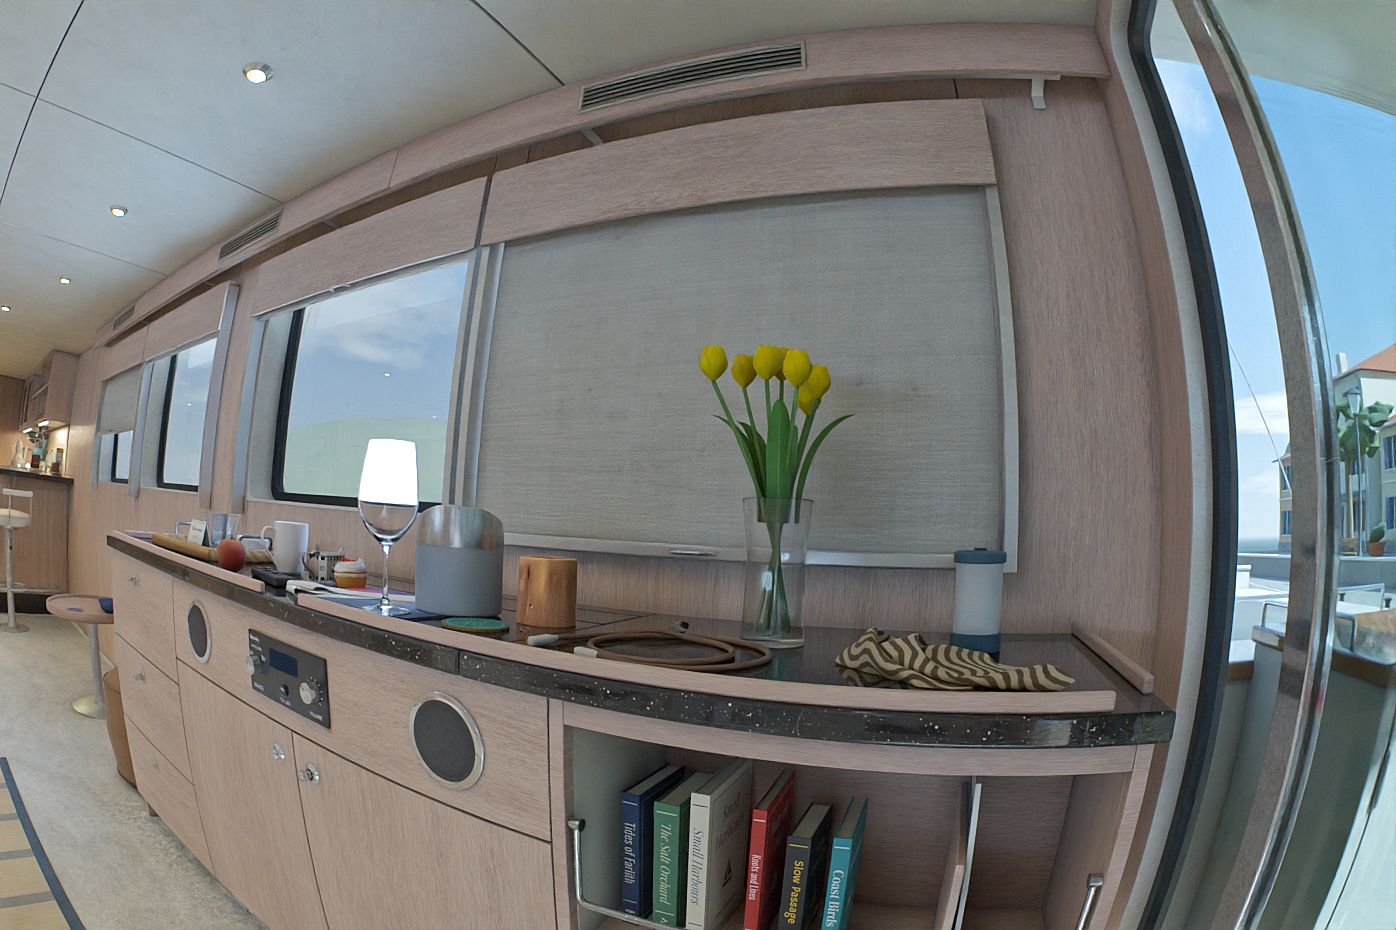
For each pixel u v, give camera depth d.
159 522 2.000
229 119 1.128
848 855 0.597
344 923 0.756
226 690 0.909
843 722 0.524
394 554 1.403
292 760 0.810
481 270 1.327
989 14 0.908
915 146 1.010
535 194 1.284
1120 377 0.916
